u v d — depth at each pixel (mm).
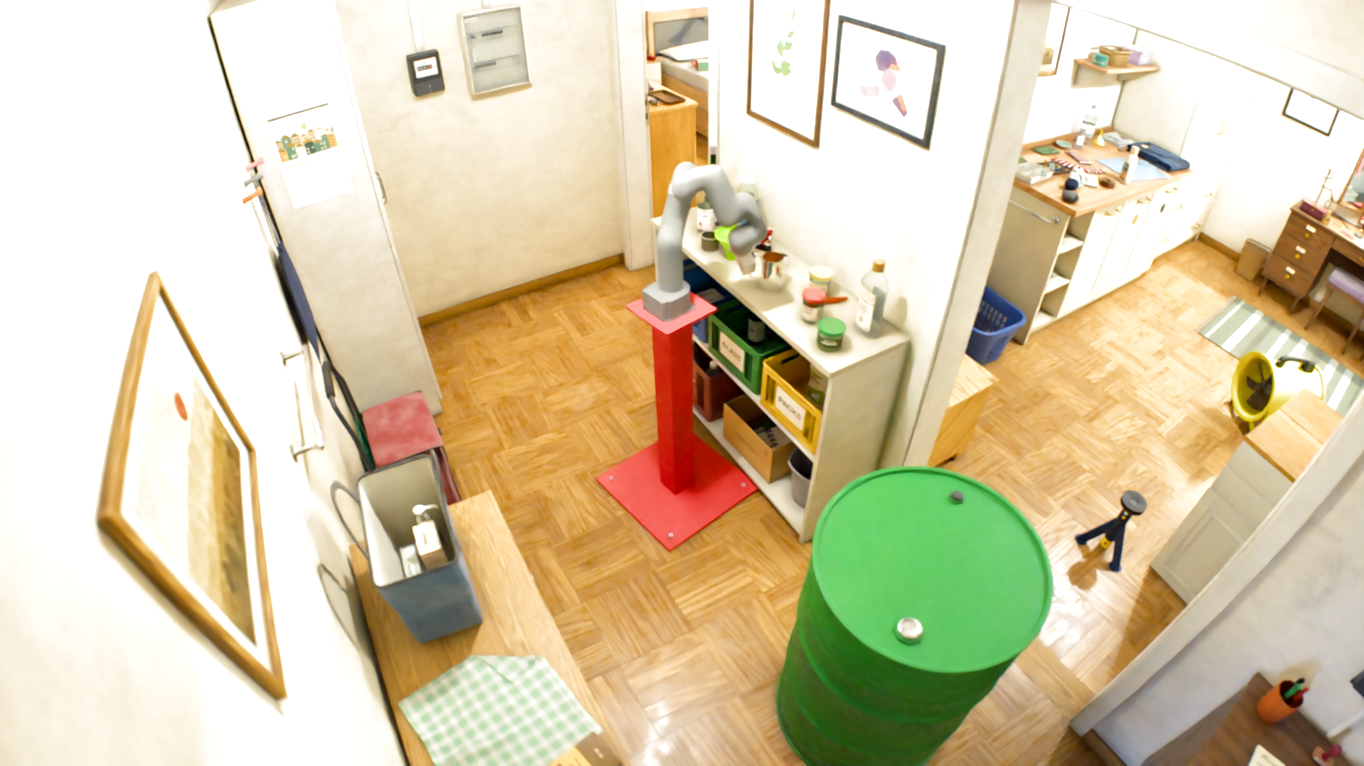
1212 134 3617
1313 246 3419
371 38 2683
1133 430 2979
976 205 1686
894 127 1823
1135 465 2804
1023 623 1342
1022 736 1921
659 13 5936
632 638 2280
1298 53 826
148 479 591
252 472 983
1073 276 3361
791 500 2670
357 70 2737
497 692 1282
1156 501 2633
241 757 547
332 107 2121
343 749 870
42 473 400
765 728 2016
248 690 645
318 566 1235
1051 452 2893
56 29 573
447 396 3268
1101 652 2120
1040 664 2113
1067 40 3156
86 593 406
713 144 2734
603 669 2188
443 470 2205
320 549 1313
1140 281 4048
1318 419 1906
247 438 1011
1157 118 3545
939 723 1494
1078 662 2102
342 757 847
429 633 1345
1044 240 3137
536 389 3296
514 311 3816
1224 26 928
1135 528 2532
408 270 3484
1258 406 2849
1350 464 961
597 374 3375
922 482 1668
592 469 2893
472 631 1391
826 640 1480
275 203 2205
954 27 1509
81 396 505
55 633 344
